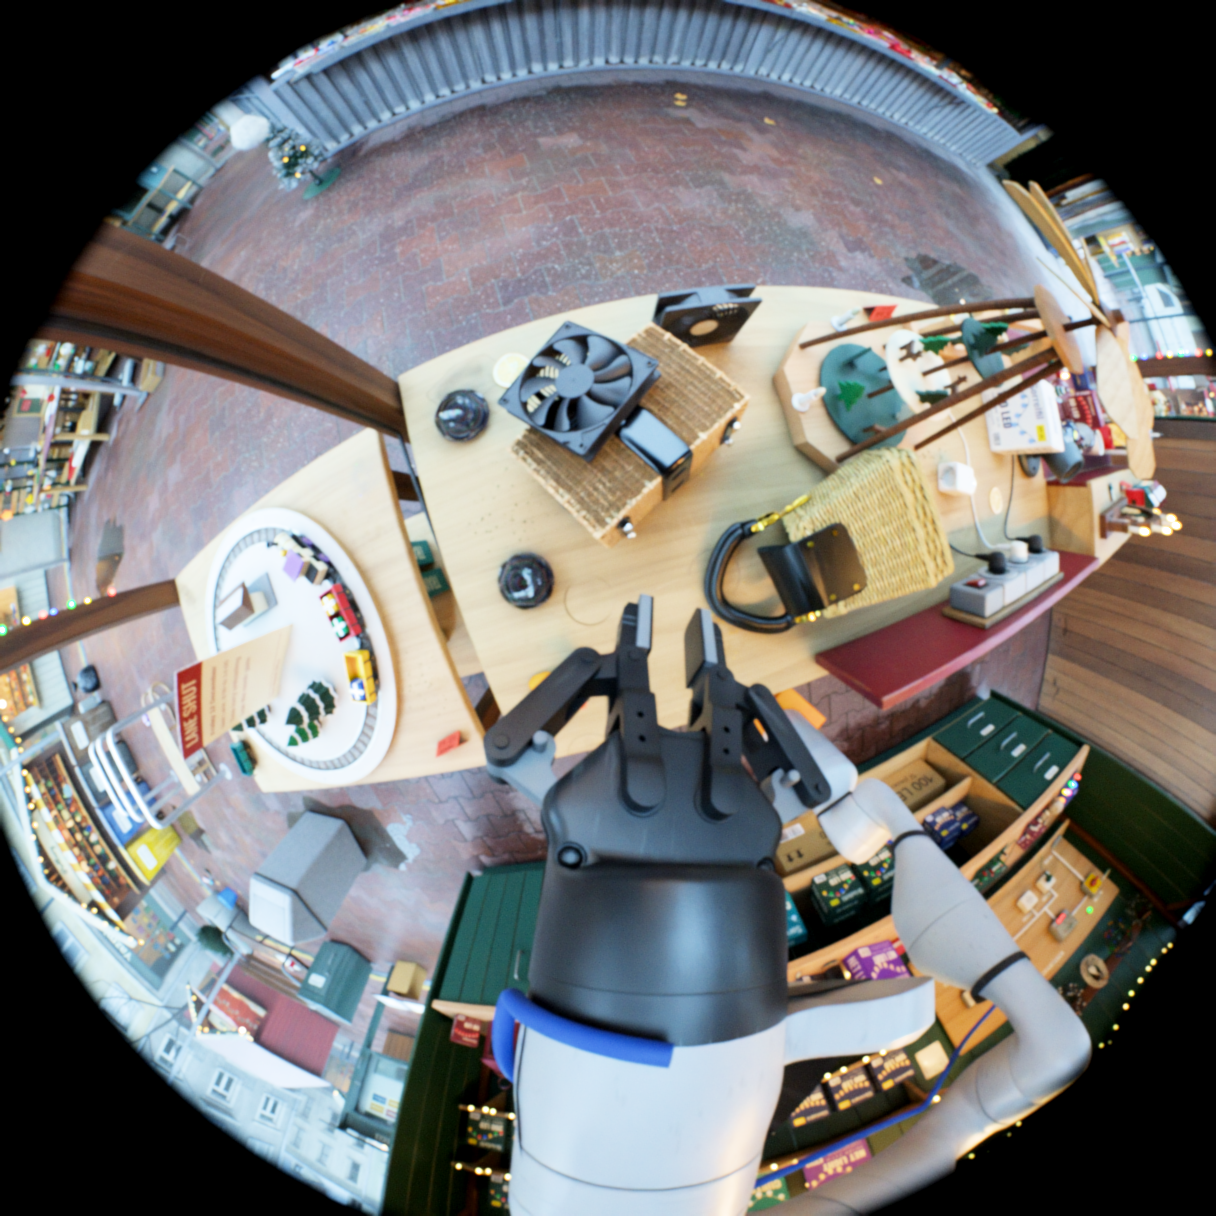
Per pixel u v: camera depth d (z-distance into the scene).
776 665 0.526
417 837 1.613
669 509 0.469
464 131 0.699
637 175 0.908
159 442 0.967
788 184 0.900
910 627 0.485
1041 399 0.287
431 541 1.074
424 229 0.928
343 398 0.312
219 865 1.823
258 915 0.828
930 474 0.467
